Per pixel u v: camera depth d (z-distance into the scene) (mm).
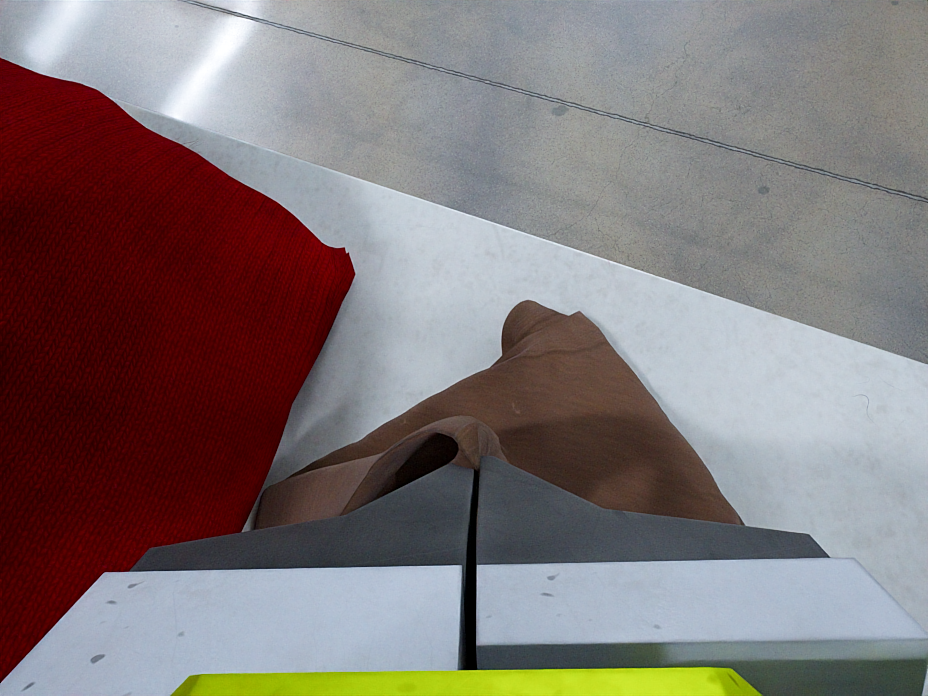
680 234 1142
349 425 262
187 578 62
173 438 219
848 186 1136
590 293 269
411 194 1234
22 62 1471
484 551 69
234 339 232
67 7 1514
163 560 70
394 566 67
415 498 92
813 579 58
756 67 1240
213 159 315
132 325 219
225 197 252
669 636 52
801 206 1133
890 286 1068
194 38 1434
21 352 206
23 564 193
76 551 200
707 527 73
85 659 52
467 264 280
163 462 217
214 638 54
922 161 1135
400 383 266
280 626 55
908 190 1120
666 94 1243
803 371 248
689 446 232
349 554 69
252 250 245
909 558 223
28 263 211
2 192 215
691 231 1142
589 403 236
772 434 242
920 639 50
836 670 51
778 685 52
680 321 261
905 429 237
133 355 217
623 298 267
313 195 301
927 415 238
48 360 208
